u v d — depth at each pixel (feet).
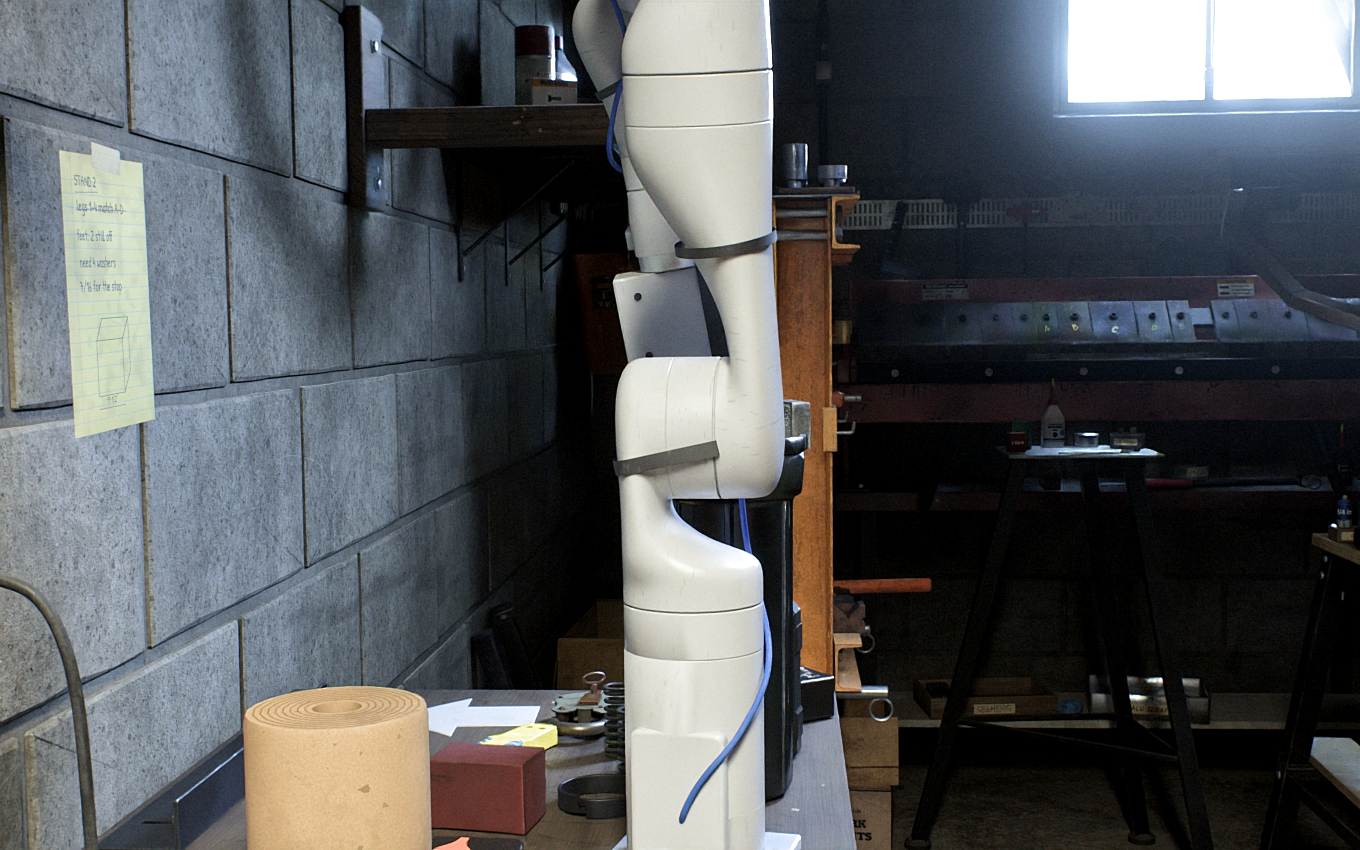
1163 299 11.973
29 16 3.419
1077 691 13.229
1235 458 13.001
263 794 2.382
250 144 4.833
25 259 3.387
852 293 12.147
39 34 3.465
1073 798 12.394
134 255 3.936
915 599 13.262
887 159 13.010
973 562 13.206
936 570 13.232
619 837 3.635
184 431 4.280
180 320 4.258
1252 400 11.403
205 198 4.448
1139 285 12.006
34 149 3.431
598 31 3.827
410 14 6.915
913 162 12.996
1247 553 13.050
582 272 11.681
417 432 7.004
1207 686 13.153
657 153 3.057
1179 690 9.938
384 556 6.407
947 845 11.326
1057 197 12.891
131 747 3.919
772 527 3.812
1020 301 12.045
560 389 11.484
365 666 6.111
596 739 4.489
